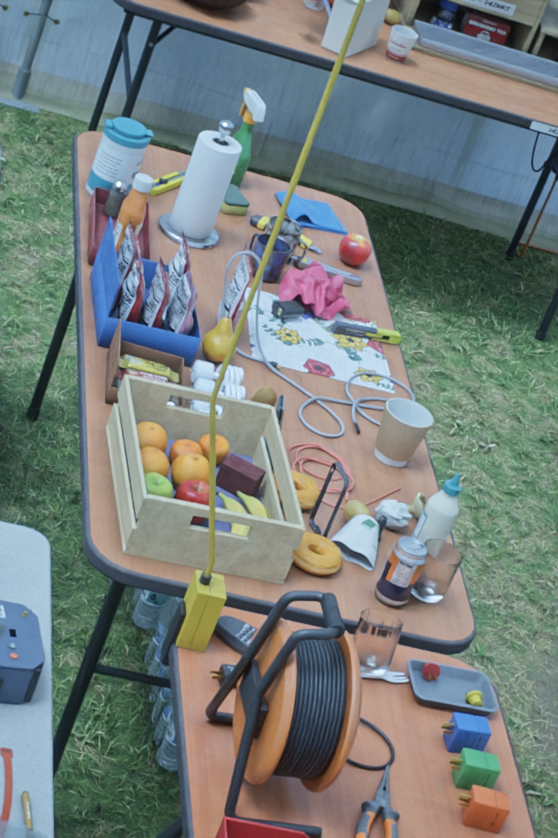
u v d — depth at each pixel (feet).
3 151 22.127
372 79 20.580
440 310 22.497
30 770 10.713
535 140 23.782
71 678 15.316
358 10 10.147
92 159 16.819
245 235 16.612
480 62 21.597
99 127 23.418
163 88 23.381
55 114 23.314
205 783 11.086
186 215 16.080
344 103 23.681
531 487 20.017
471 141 24.067
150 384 13.440
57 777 14.482
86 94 23.325
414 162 24.149
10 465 17.397
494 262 23.994
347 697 10.755
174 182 16.843
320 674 10.744
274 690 10.744
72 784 14.475
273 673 10.654
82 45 23.021
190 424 13.647
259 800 11.119
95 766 14.707
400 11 22.156
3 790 10.525
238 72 23.365
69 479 17.519
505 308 23.085
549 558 19.061
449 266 23.493
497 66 21.638
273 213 17.119
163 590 12.494
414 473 14.456
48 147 22.566
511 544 19.039
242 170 17.188
